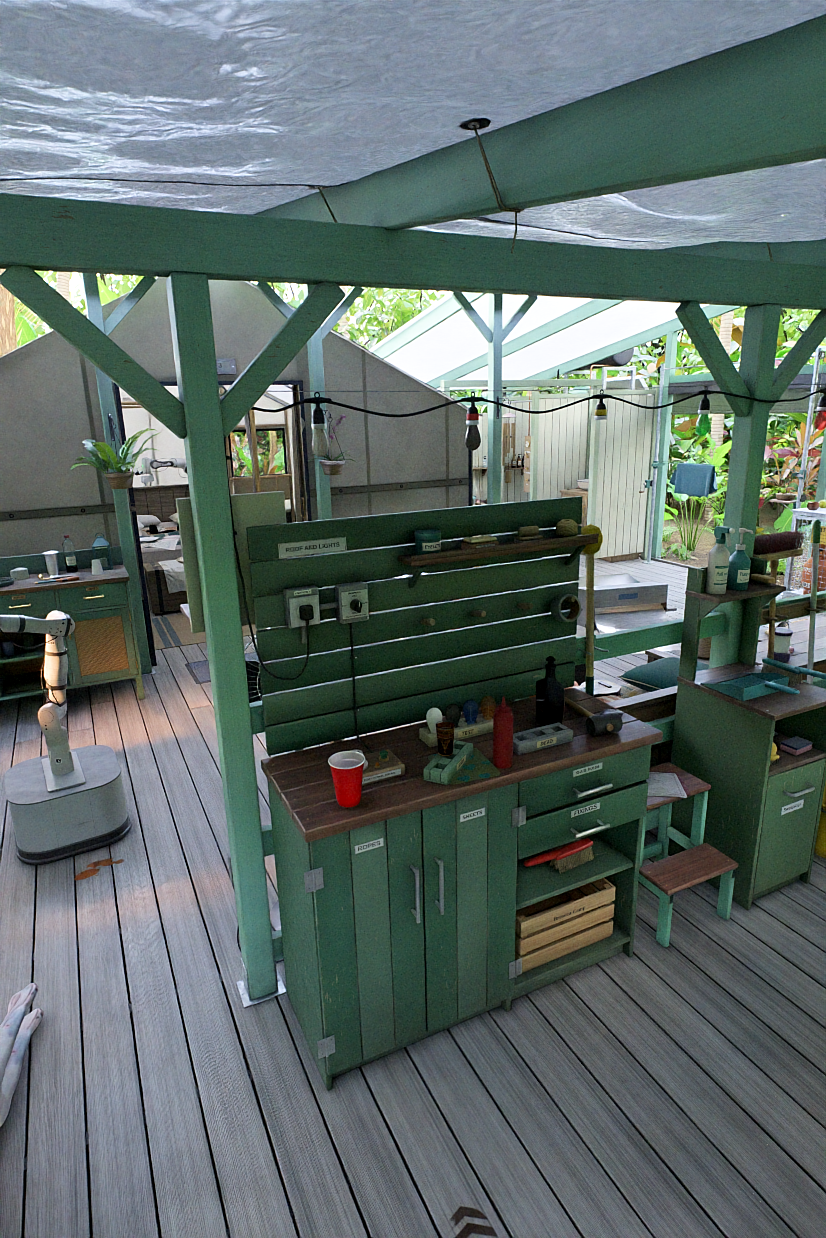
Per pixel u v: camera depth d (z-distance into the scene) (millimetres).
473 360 8936
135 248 1643
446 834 1914
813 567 3003
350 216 2056
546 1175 1748
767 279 2500
